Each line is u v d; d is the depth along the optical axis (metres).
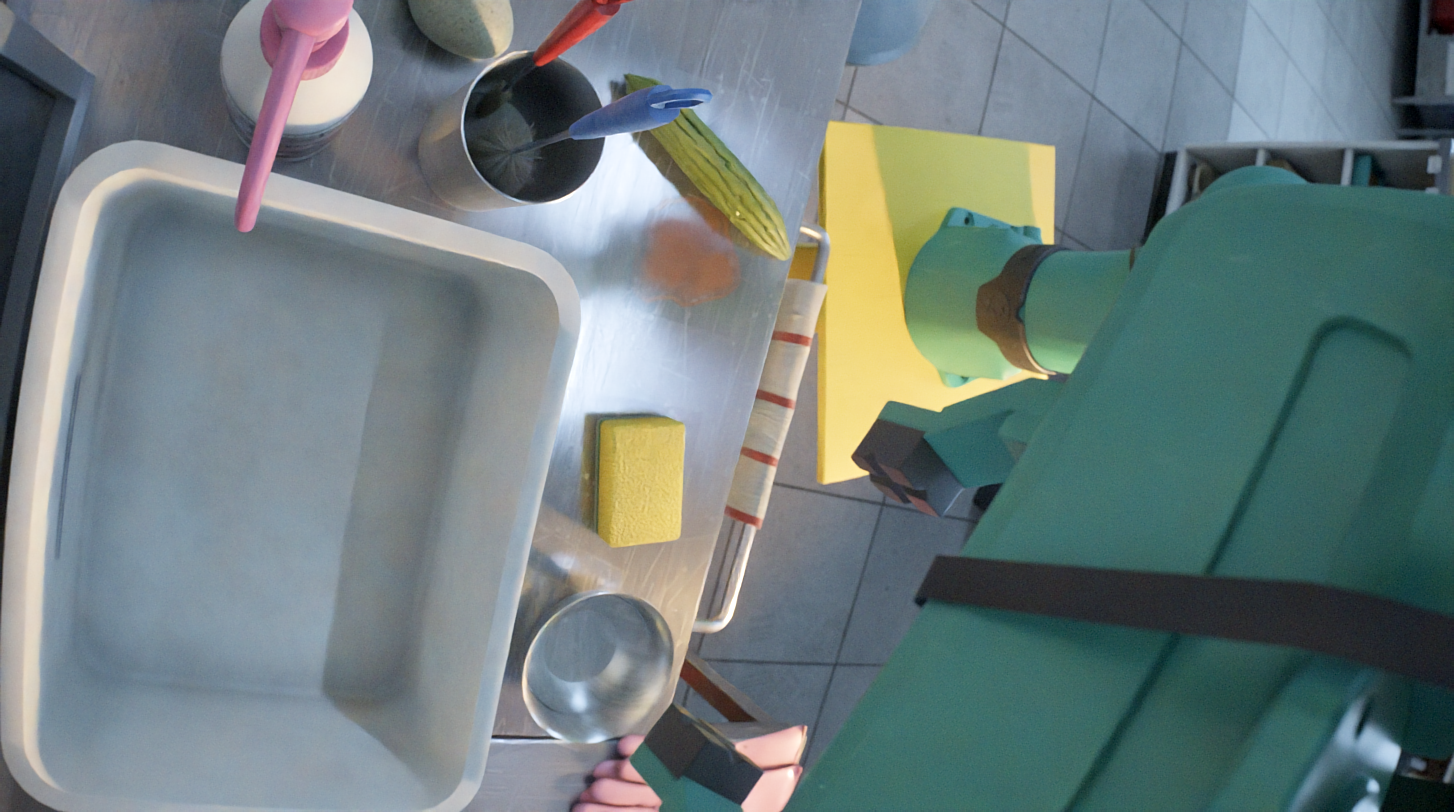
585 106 0.466
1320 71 2.949
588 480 0.632
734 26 0.626
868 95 1.722
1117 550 0.108
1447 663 0.063
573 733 0.613
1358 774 0.079
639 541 0.628
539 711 0.602
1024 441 0.141
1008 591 0.111
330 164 0.493
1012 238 0.767
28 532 0.314
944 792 0.102
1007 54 1.922
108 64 0.406
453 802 0.455
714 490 0.694
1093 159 2.165
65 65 0.351
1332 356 0.104
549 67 0.450
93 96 0.405
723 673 1.793
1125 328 0.131
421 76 0.512
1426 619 0.066
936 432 0.159
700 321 0.659
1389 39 3.431
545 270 0.432
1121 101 2.197
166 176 0.331
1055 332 0.690
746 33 0.632
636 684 0.657
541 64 0.423
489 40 0.489
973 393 0.902
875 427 0.172
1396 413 0.090
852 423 0.816
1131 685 0.095
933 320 0.805
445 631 0.509
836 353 0.790
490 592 0.459
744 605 1.788
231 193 0.351
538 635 0.577
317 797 0.422
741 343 0.682
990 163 0.857
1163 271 0.132
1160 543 0.104
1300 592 0.075
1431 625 0.065
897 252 0.808
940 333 0.807
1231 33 2.496
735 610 1.778
